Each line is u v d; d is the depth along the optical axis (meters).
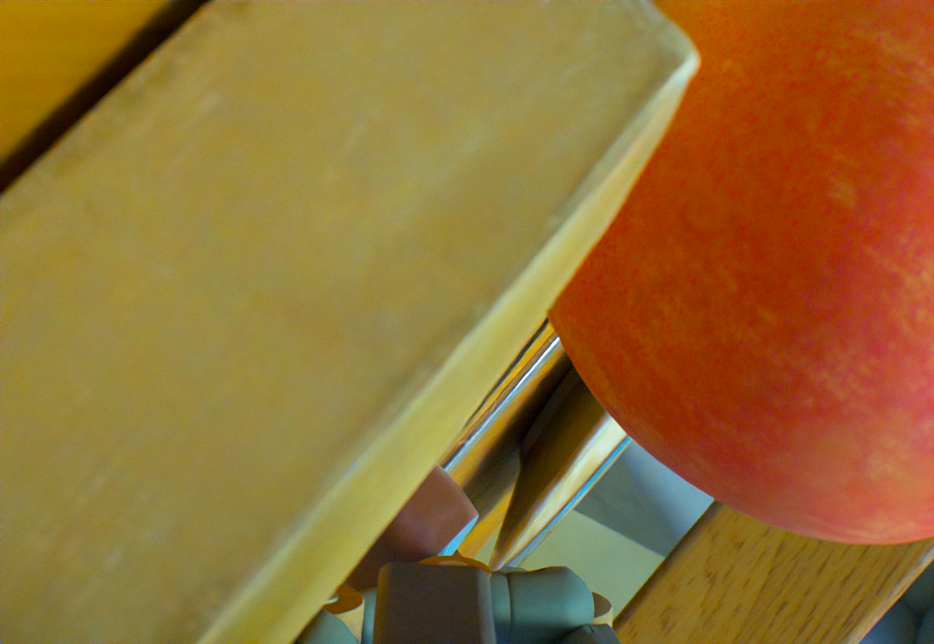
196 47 0.100
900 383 0.161
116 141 0.098
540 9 0.099
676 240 0.174
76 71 0.099
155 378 0.090
